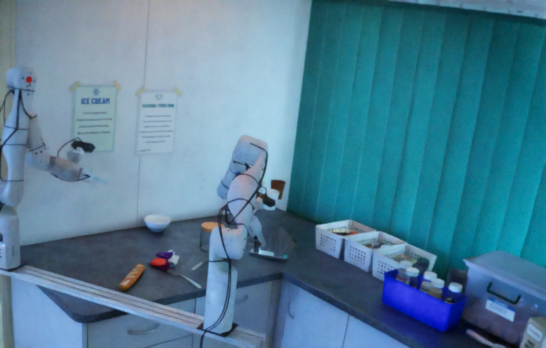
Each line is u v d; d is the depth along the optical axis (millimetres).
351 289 2527
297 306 2643
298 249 2896
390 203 2963
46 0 2276
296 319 2665
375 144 2944
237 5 2804
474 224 2615
